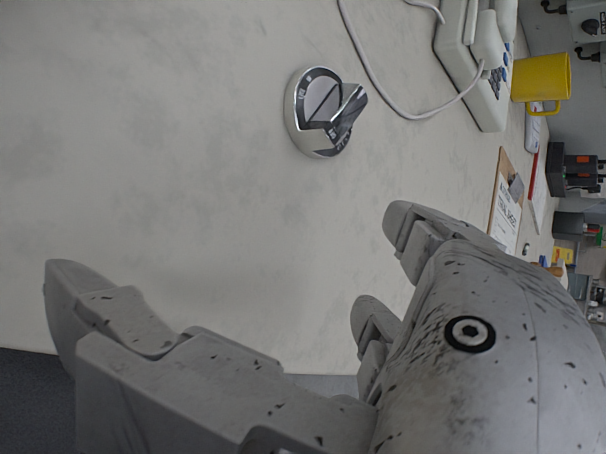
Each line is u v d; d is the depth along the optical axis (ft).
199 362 0.211
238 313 0.645
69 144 0.420
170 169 0.525
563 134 2.974
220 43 0.562
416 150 1.084
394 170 0.996
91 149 0.441
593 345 0.173
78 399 0.194
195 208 0.563
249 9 0.594
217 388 0.194
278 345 0.727
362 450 0.177
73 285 0.252
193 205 0.559
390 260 1.027
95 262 0.459
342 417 0.198
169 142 0.519
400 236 0.520
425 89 1.098
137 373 0.187
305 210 0.747
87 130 0.434
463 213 1.441
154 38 0.482
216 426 0.169
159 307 0.532
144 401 0.176
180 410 0.172
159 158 0.511
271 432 0.178
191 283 0.570
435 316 0.204
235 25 0.578
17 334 0.392
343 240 0.853
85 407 0.194
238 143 0.610
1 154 0.366
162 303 0.535
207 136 0.565
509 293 0.207
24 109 0.378
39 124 0.392
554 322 0.185
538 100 1.816
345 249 0.862
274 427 0.178
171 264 0.541
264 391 0.202
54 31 0.388
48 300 0.276
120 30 0.446
